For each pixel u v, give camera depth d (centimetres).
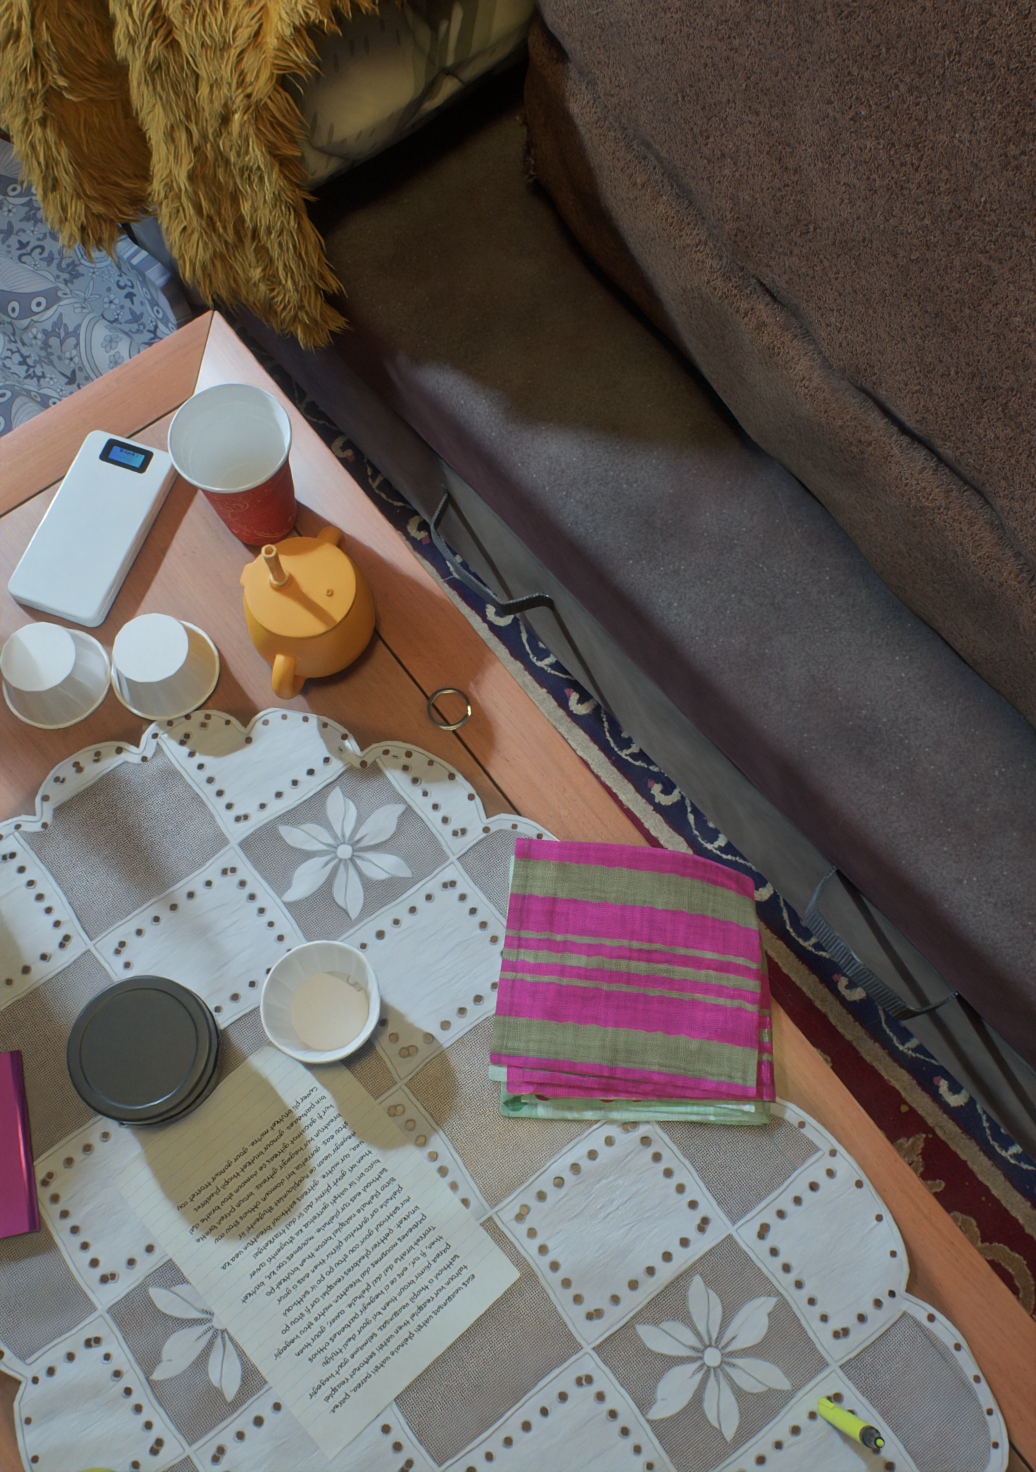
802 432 101.1
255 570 90.4
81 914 91.0
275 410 91.6
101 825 92.9
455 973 89.2
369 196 125.1
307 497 100.9
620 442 116.7
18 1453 80.6
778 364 98.0
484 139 127.0
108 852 92.3
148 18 103.3
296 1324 82.5
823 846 114.6
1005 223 75.1
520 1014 87.7
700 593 112.3
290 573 90.1
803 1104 86.7
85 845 92.2
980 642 100.6
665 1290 82.9
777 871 133.5
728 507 114.9
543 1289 83.0
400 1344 82.0
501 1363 82.0
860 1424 71.0
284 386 162.5
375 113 110.7
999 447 83.9
